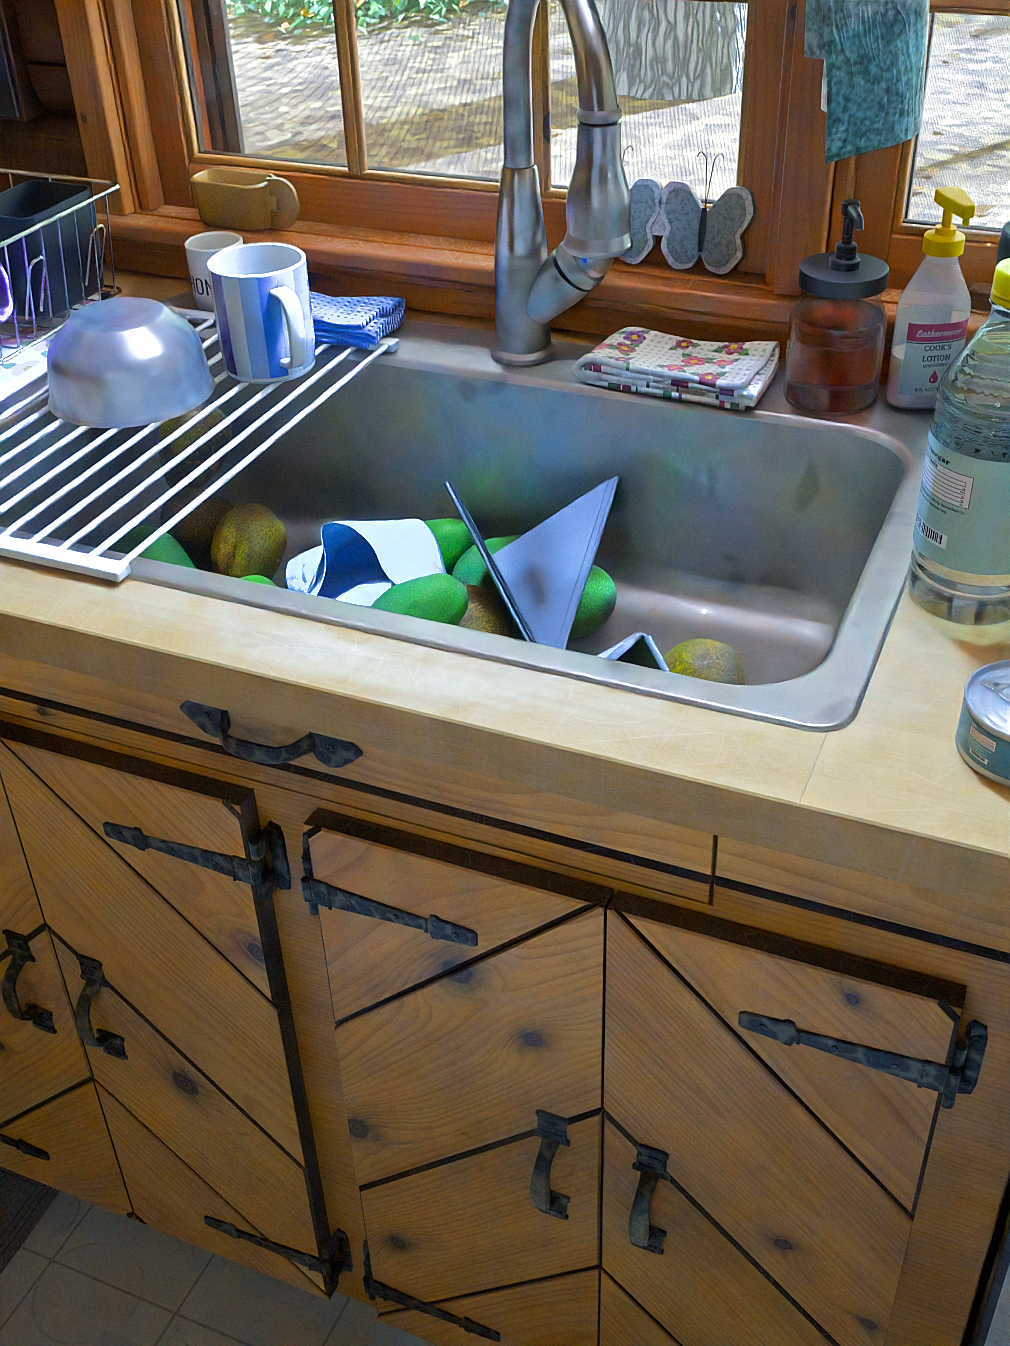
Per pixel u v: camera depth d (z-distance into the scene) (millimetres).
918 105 1148
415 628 1001
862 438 1234
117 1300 1580
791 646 1320
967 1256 1043
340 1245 1413
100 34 1471
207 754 1077
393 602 1210
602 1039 1041
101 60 1480
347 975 1122
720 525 1334
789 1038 955
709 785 862
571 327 1425
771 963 926
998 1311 1019
